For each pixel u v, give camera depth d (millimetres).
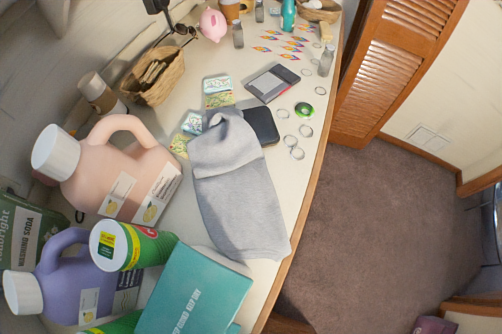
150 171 290
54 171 141
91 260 217
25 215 216
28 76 258
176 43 617
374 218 1166
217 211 360
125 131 459
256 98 477
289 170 396
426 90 845
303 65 527
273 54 552
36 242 240
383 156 1354
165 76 451
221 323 190
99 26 418
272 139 402
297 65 527
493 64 394
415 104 977
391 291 931
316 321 913
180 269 222
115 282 228
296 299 991
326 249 1112
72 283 149
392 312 858
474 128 783
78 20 334
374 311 888
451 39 503
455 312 583
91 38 414
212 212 359
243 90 491
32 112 310
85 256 218
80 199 180
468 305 498
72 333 220
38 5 175
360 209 1202
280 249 327
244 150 385
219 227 343
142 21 576
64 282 139
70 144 159
